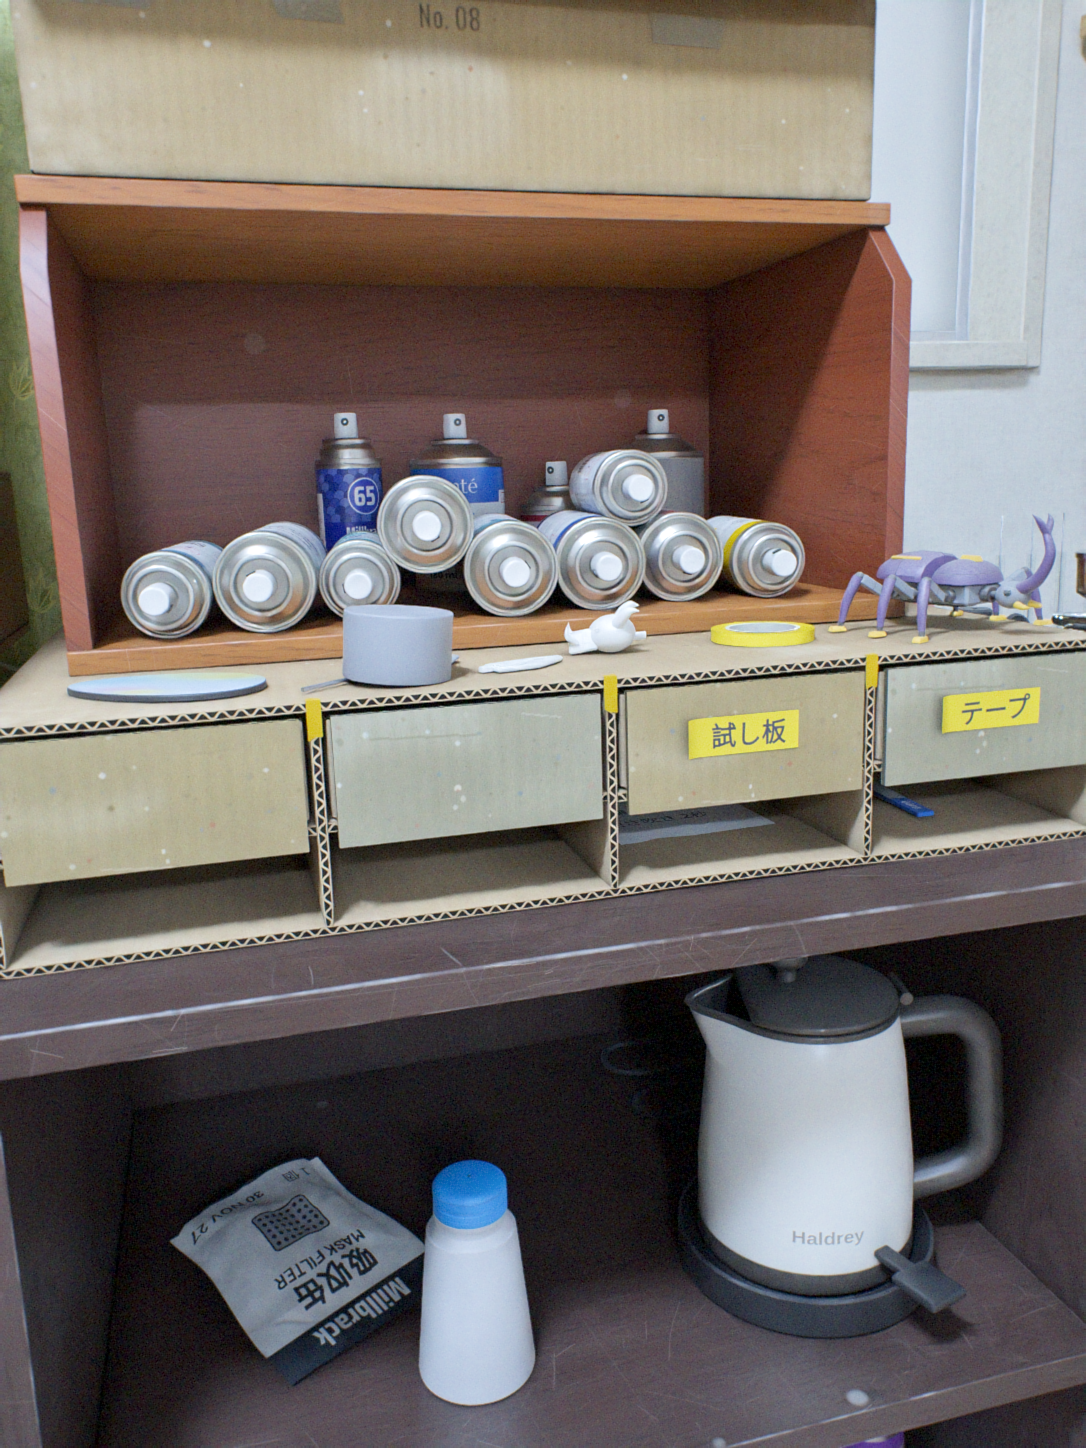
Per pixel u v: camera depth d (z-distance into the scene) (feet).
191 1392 2.050
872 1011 2.121
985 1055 2.236
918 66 3.815
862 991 2.179
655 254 2.436
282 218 1.989
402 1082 3.055
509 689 1.700
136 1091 2.968
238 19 1.855
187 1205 2.572
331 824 1.667
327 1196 2.421
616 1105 2.911
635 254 2.428
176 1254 2.412
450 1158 2.710
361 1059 3.116
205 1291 2.300
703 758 1.789
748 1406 1.978
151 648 1.917
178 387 2.638
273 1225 2.320
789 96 2.115
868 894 1.794
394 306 2.730
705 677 1.780
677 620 2.157
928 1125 2.590
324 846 1.671
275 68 1.882
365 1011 1.546
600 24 2.004
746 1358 2.082
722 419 2.910
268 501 2.737
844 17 2.114
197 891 1.852
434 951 1.633
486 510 2.647
